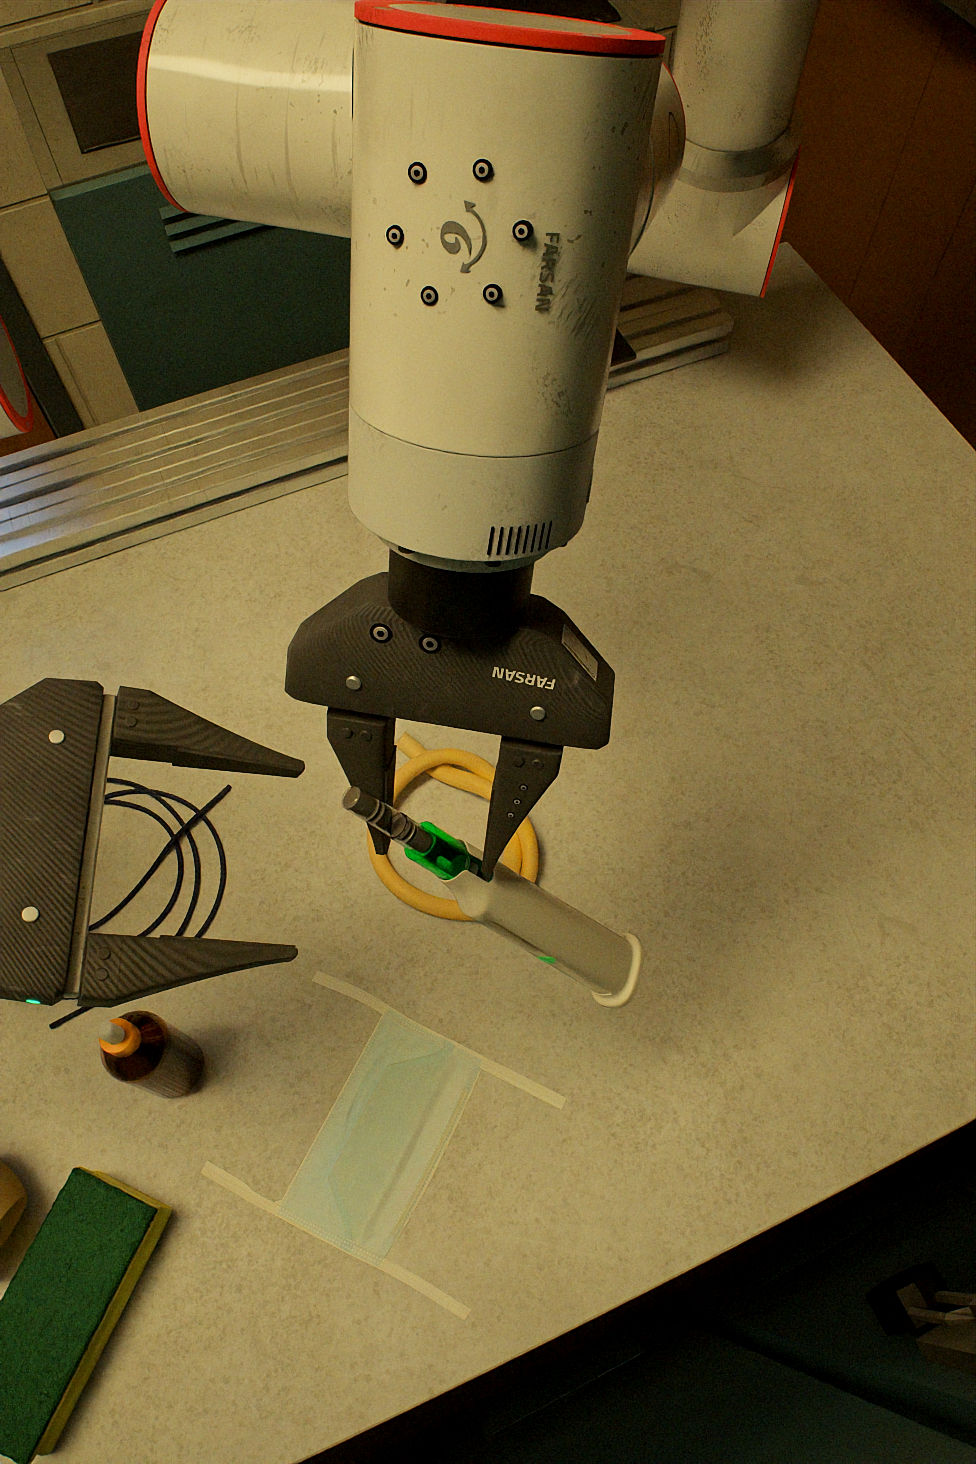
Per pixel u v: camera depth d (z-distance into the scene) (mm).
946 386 1458
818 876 736
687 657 827
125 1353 594
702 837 752
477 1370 590
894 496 908
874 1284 771
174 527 888
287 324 1190
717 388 974
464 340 255
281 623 846
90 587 866
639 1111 660
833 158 1484
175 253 1051
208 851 749
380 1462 1105
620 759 783
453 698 364
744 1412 614
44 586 867
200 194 358
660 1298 1368
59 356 1445
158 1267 617
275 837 754
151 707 399
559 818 760
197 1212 632
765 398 967
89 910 364
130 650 835
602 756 785
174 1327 601
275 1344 597
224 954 377
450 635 332
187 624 847
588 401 282
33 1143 652
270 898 732
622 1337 1105
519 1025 687
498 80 217
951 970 702
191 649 835
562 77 218
